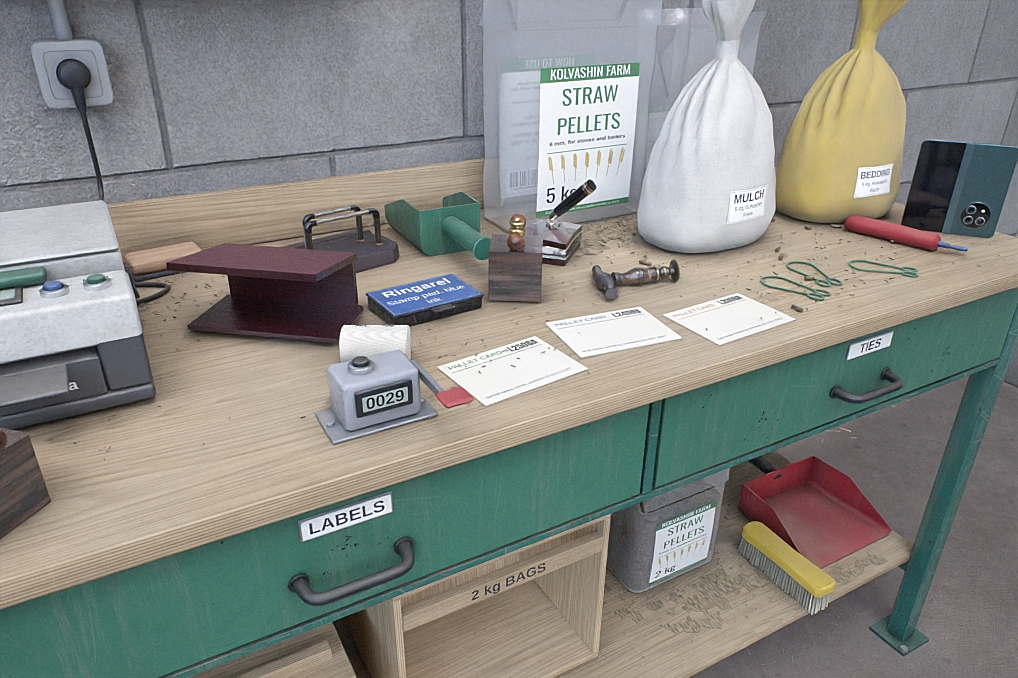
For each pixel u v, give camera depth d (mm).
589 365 870
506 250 994
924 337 1145
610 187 1314
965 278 1118
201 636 713
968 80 2031
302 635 1096
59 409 741
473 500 817
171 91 1113
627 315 988
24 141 1050
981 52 2010
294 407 783
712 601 1426
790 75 1706
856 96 1250
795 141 1306
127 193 1139
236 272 843
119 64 1068
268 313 951
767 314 995
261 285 979
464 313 992
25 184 1071
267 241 1226
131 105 1096
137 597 663
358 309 964
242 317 939
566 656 1298
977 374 1337
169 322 959
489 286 1011
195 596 692
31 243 778
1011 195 2372
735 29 1101
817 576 1395
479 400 797
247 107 1173
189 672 723
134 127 1109
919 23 1846
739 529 1608
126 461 698
